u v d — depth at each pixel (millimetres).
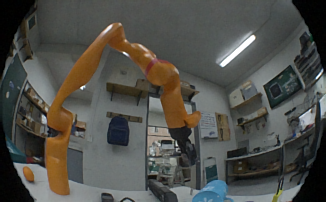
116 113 1646
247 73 2560
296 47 801
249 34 1529
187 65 2597
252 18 1162
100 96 1653
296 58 775
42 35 1020
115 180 1207
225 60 2263
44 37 1112
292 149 873
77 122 3263
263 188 839
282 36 1108
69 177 943
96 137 1373
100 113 1547
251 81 2320
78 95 3740
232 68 2563
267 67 1893
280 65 1475
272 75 1752
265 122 1850
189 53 2259
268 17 931
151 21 1586
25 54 673
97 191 309
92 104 1540
